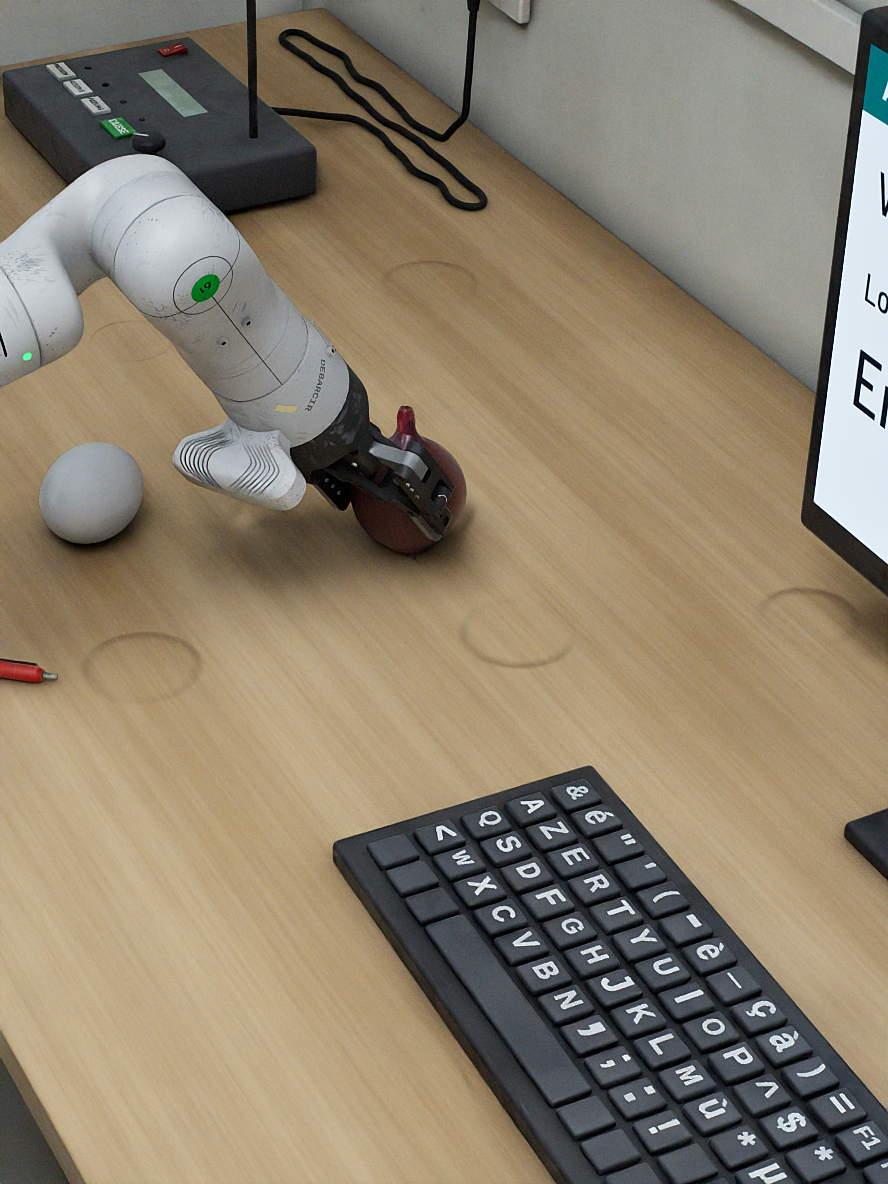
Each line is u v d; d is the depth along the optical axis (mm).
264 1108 1264
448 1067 1291
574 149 2085
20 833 1432
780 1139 1227
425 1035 1309
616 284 1989
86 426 1795
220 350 1423
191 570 1651
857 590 1650
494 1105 1270
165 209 1355
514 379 1863
